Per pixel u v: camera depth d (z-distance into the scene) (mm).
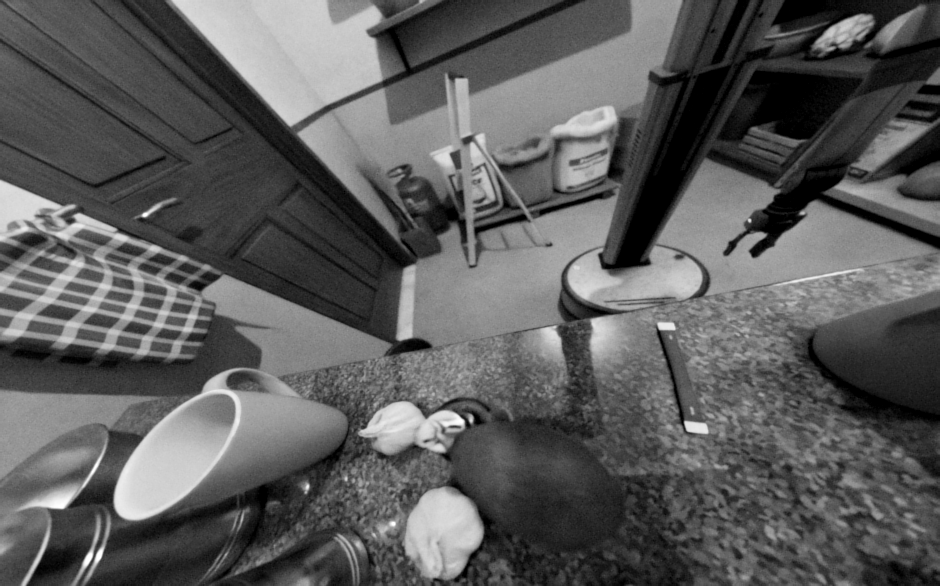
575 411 184
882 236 972
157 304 390
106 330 338
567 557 138
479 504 77
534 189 1562
